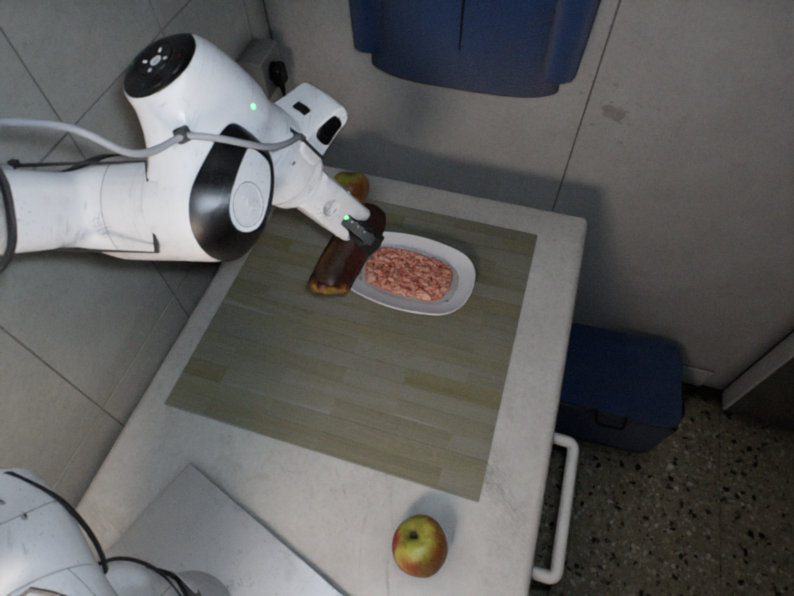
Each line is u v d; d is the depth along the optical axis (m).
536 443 0.827
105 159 0.484
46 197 0.424
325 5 1.100
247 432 0.852
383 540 0.760
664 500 1.601
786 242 1.227
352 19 0.998
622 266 1.452
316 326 0.950
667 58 0.981
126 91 0.426
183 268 1.091
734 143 1.073
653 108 1.066
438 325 0.943
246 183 0.447
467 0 0.905
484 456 0.818
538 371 0.892
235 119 0.453
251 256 1.039
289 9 1.133
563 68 0.942
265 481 0.810
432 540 0.696
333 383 0.891
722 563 1.507
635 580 1.491
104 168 0.466
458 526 0.767
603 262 1.461
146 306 1.005
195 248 0.441
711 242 1.293
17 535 0.402
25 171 0.416
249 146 0.438
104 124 0.804
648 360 1.556
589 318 1.683
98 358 0.914
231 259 0.468
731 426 1.714
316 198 0.581
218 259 0.456
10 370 0.748
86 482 0.961
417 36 0.990
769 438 1.690
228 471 0.820
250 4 1.095
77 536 0.445
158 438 0.851
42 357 0.798
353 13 0.984
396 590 0.726
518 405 0.861
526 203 1.373
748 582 1.480
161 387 0.899
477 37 0.954
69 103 0.736
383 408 0.865
